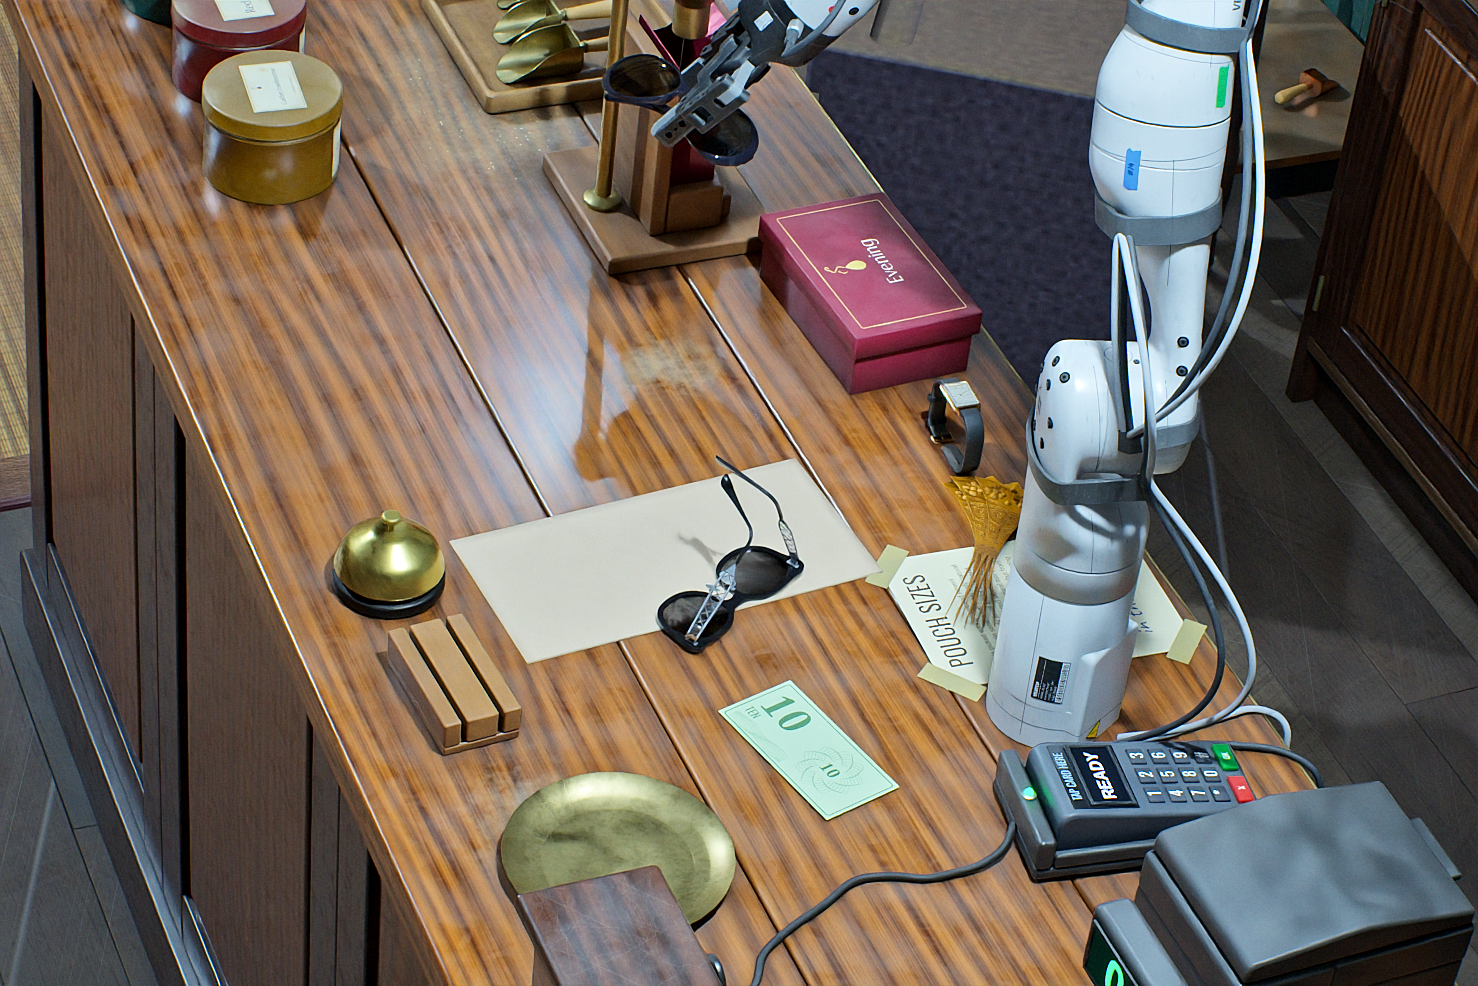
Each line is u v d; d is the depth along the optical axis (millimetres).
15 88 4789
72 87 3165
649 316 2979
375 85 3212
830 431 2882
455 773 2531
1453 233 4103
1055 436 2437
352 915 2750
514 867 2451
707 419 2878
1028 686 2581
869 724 2616
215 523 2978
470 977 2379
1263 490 4380
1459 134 4053
